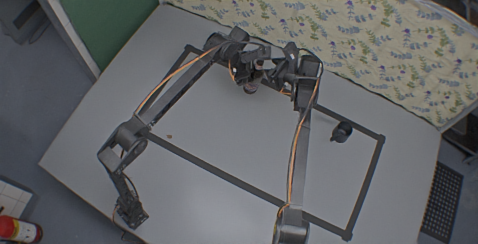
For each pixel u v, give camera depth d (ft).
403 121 4.707
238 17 5.103
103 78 4.964
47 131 7.105
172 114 4.701
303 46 4.911
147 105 4.759
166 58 5.129
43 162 4.336
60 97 7.510
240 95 4.849
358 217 4.081
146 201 4.152
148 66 5.061
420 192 4.214
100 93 4.845
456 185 6.589
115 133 2.665
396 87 4.558
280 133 4.596
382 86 4.718
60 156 4.386
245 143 4.525
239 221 4.067
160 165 4.370
